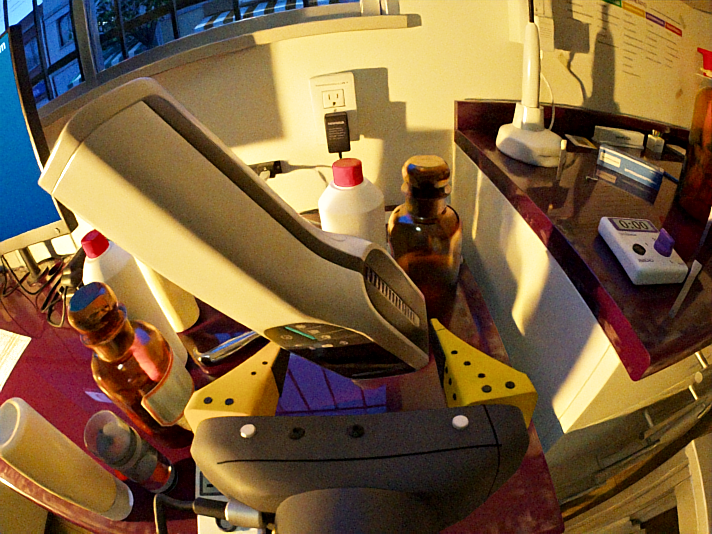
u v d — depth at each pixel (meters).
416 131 0.578
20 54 0.203
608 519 0.305
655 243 0.218
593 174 0.384
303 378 0.370
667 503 0.397
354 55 0.489
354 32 0.464
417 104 0.546
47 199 0.325
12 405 0.152
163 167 0.081
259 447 0.105
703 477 0.156
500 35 0.460
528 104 0.408
